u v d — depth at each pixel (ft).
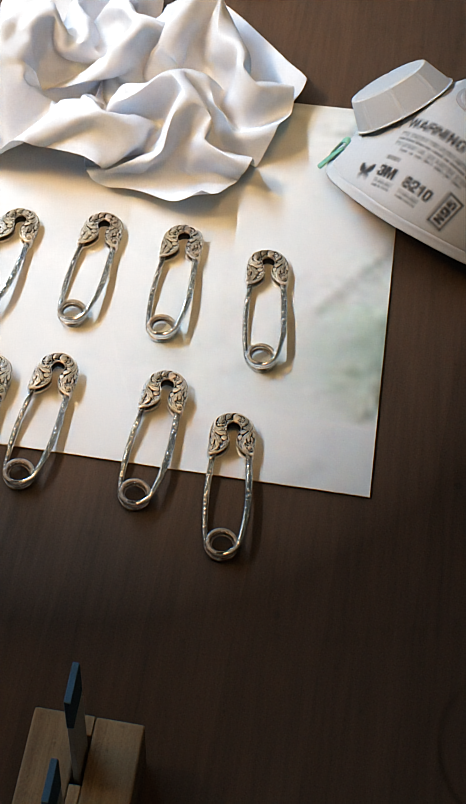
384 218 2.270
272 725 1.840
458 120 2.279
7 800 1.791
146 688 1.878
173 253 2.345
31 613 1.952
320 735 1.829
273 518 2.032
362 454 2.089
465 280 2.295
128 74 2.563
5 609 1.958
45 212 2.418
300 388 2.168
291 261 2.329
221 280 2.309
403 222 2.257
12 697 1.877
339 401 2.150
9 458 2.103
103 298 2.294
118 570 1.989
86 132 2.423
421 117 2.304
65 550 2.012
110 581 1.979
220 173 2.440
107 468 2.095
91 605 1.957
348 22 2.704
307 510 2.038
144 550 2.007
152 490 2.043
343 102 2.566
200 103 2.414
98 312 2.276
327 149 2.487
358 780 1.790
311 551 1.996
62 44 2.554
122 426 2.136
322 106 2.556
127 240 2.371
